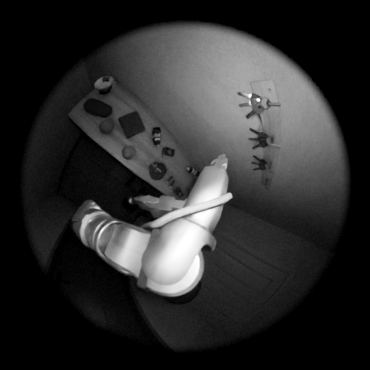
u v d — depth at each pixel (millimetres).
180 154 450
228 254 585
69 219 308
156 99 199
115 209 981
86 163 568
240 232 639
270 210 355
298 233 185
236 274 407
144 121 280
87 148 520
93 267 252
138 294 274
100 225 55
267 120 84
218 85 87
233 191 532
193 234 54
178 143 421
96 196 756
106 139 210
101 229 52
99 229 51
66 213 299
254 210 530
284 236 311
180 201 104
